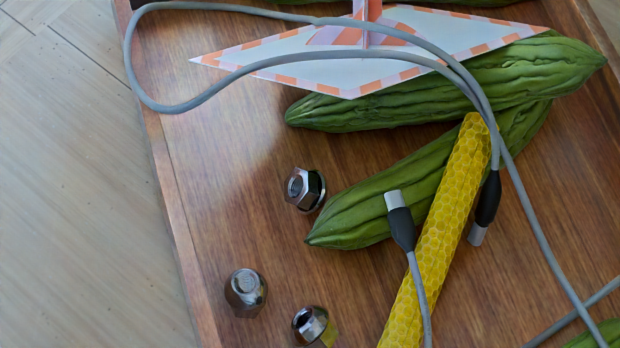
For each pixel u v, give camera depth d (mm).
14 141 701
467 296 631
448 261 608
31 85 726
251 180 674
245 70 599
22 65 735
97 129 706
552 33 685
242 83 716
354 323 622
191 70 721
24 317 632
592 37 692
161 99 708
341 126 680
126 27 692
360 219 616
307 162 682
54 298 639
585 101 709
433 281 600
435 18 704
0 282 645
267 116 701
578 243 650
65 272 649
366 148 688
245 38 737
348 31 647
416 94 657
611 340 582
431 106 656
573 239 652
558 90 627
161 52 730
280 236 653
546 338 613
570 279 637
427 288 599
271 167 680
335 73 595
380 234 627
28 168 689
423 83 655
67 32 751
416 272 594
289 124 691
